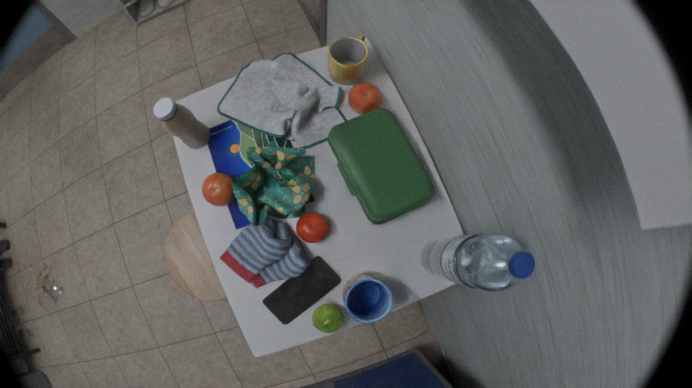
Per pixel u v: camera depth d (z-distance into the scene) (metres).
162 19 1.536
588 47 0.095
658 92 0.068
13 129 1.427
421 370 1.057
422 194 0.595
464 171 0.581
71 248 1.343
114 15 1.548
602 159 0.247
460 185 0.620
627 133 0.093
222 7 1.547
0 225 1.271
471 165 0.545
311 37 1.522
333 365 1.313
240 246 0.634
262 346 0.621
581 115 0.255
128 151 1.421
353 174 0.599
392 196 0.593
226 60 1.495
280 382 1.295
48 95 1.463
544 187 0.366
